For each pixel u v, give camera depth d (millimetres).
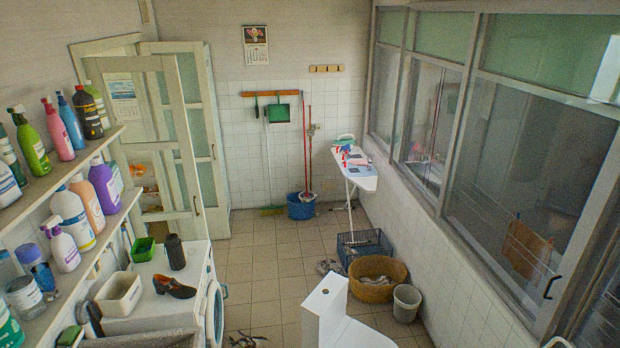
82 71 1752
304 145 3688
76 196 1377
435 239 2289
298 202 4008
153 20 3008
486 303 1770
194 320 1719
